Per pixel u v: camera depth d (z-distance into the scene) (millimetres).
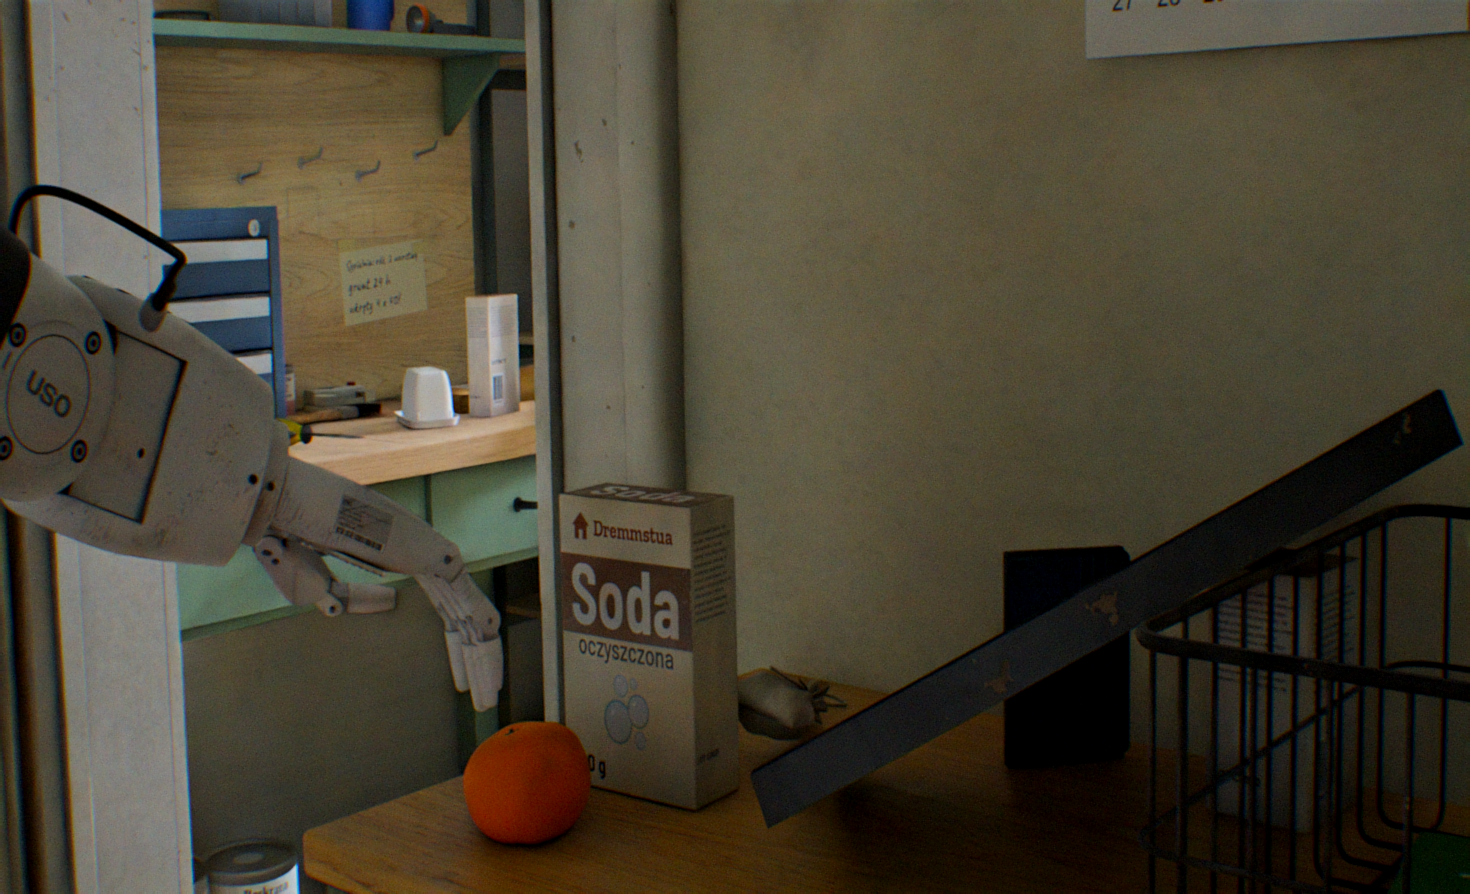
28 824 2096
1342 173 991
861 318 1226
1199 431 1062
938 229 1177
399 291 3313
